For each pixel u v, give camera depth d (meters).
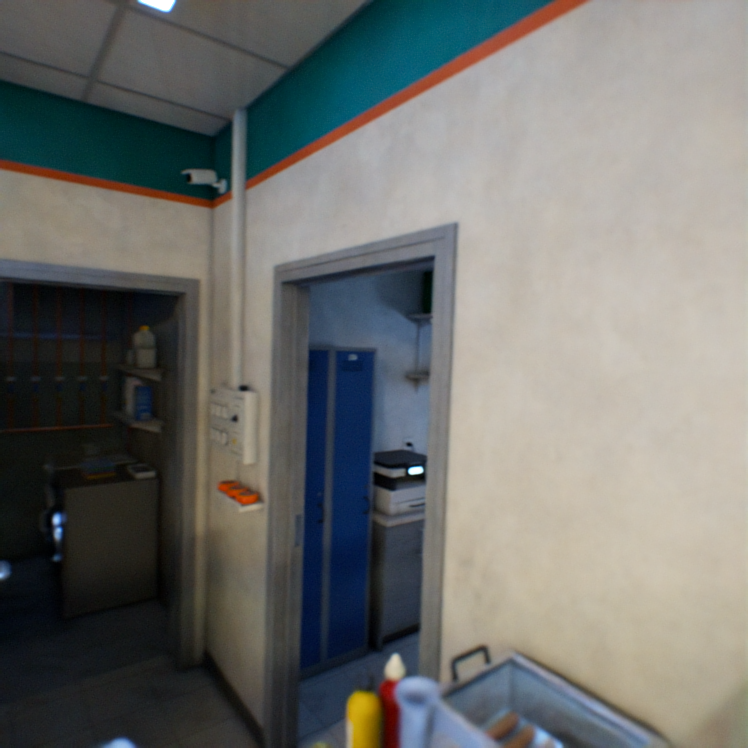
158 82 2.228
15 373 4.167
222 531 2.725
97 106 2.467
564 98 1.111
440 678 1.420
